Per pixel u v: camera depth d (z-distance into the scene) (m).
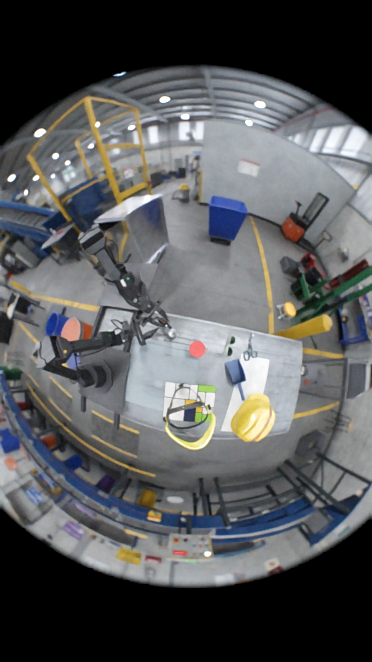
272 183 1.354
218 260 1.932
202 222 2.357
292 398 0.523
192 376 0.574
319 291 1.328
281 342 0.628
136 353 0.599
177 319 0.657
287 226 2.152
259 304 1.700
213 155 1.035
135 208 0.801
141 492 0.651
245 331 0.645
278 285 1.836
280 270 1.962
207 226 2.296
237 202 1.462
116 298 0.651
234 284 1.788
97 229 0.254
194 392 0.496
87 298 1.695
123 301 0.645
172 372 0.578
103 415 1.172
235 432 0.436
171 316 0.661
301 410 1.194
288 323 1.624
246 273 1.870
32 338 1.403
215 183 1.938
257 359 0.598
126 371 0.536
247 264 1.939
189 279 1.791
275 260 2.045
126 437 1.095
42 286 1.868
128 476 0.816
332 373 1.338
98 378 0.450
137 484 0.760
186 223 2.325
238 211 1.236
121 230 0.852
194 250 1.997
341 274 1.564
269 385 0.556
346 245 1.094
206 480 0.873
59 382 1.229
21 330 1.429
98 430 1.073
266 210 2.319
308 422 1.097
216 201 1.552
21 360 1.178
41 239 1.465
